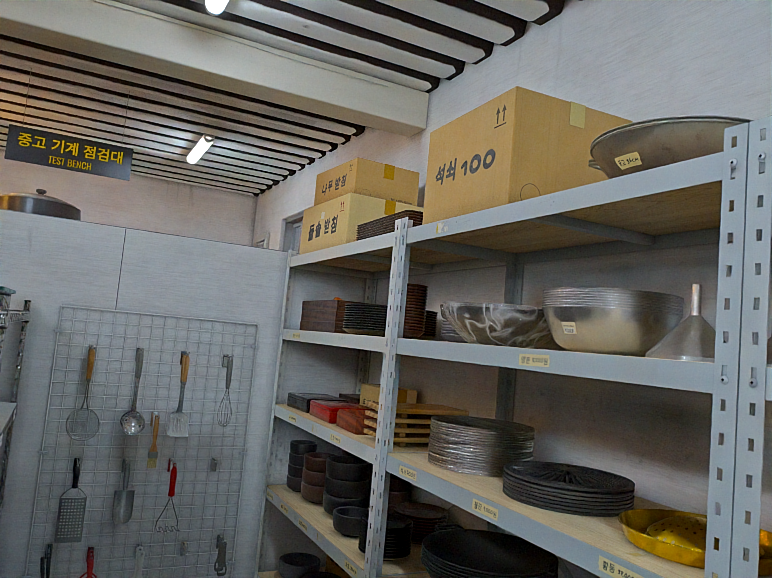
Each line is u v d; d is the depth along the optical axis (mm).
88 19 2227
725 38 1526
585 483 1373
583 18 1991
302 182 4357
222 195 5302
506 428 1745
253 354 2870
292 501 2606
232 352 2822
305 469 2628
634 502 1509
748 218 936
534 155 1549
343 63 2628
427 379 2569
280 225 4706
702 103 1562
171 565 2676
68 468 2516
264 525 2838
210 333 2787
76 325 2549
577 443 1797
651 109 1704
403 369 2758
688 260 1544
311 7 2199
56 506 2492
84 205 4825
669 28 1682
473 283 2359
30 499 2453
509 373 2097
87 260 2577
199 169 4656
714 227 1474
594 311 1321
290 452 2800
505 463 1673
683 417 1504
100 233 2602
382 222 2208
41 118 3803
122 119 3650
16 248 2465
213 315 2796
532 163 1546
